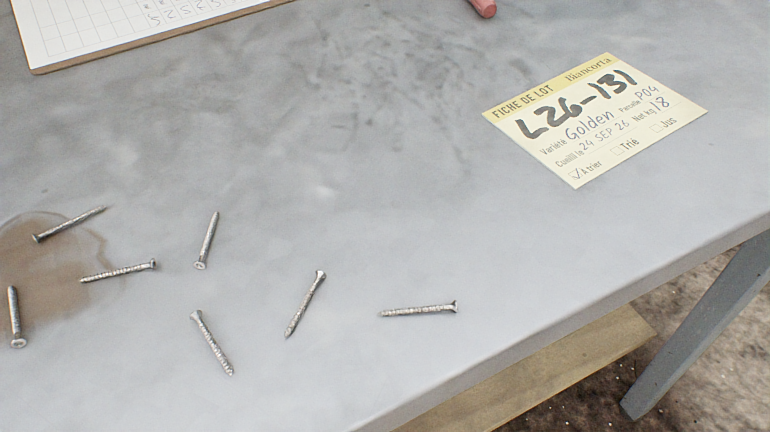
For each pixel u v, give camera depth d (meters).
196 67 0.516
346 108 0.471
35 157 0.443
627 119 0.448
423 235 0.380
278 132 0.454
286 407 0.306
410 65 0.508
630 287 0.355
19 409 0.311
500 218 0.388
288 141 0.447
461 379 0.323
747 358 1.159
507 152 0.430
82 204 0.409
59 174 0.430
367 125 0.456
